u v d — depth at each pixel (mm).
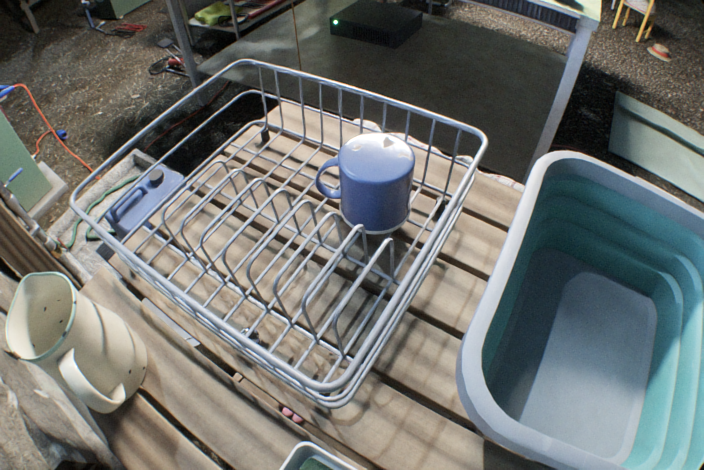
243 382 843
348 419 337
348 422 335
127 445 318
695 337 278
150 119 1995
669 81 2198
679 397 259
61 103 2252
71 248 1413
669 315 336
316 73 1731
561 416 316
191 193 482
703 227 303
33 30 3531
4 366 445
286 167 506
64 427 452
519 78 1679
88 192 1527
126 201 1168
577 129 1810
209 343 386
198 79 1869
